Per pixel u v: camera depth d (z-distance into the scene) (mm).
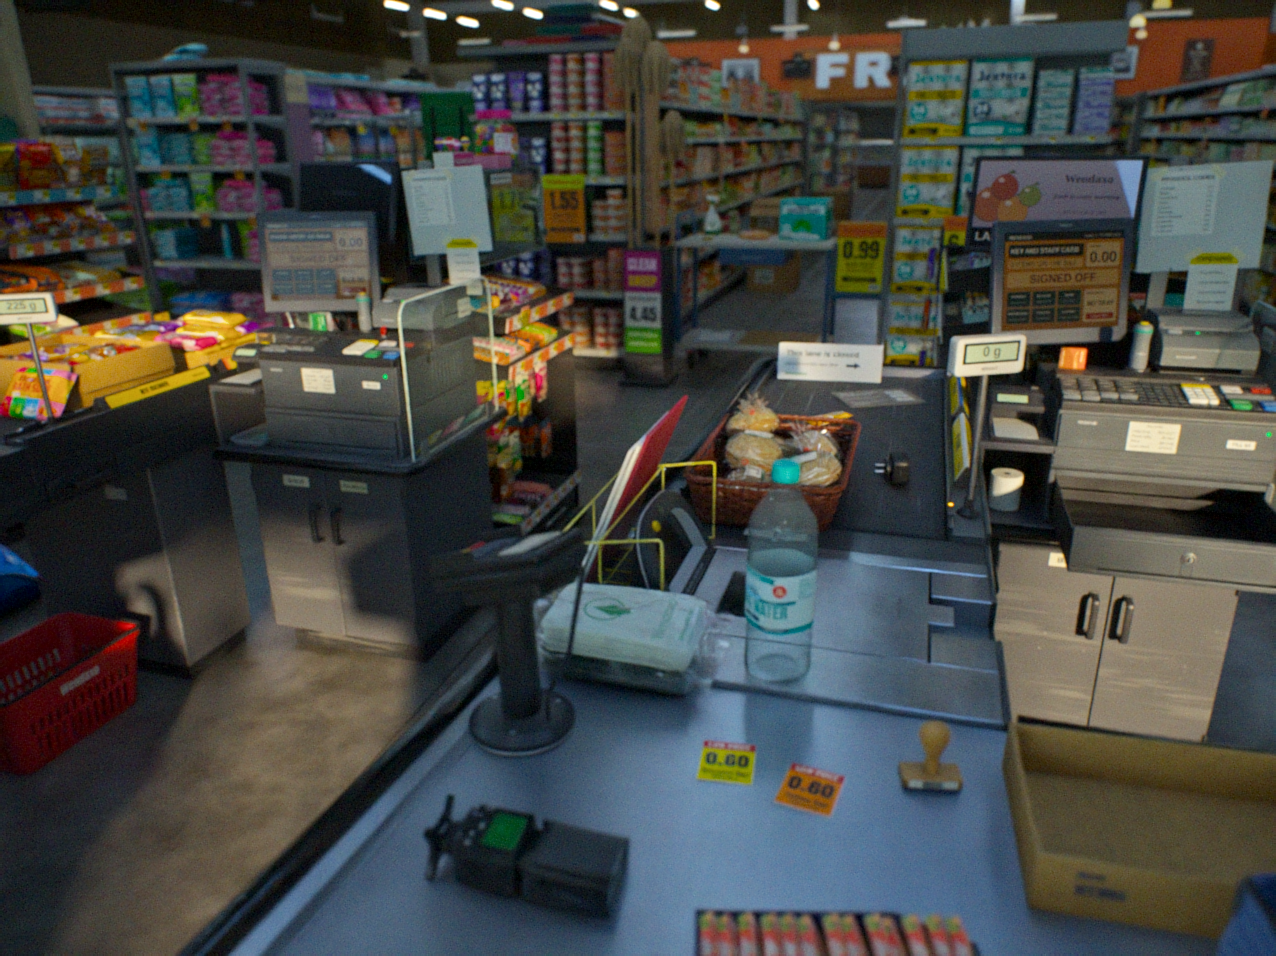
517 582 965
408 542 2623
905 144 5321
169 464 2566
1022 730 981
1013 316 2211
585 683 1174
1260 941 654
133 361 2474
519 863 832
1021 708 2250
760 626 1135
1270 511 1880
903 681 1151
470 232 2826
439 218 2838
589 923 815
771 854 890
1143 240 2313
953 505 1613
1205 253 2280
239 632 2931
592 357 6329
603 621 1154
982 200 2397
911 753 1032
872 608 1330
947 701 1109
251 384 2579
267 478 2690
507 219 3197
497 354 3173
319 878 863
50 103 8141
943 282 5467
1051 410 2099
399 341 2575
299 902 837
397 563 2656
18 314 2082
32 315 2090
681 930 807
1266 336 2147
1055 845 891
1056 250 2195
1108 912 806
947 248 3129
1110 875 793
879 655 1211
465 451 2909
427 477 2693
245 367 2700
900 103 5234
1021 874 862
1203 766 946
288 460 2573
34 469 2115
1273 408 1890
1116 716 2188
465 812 952
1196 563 1725
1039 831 909
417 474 2516
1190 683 2111
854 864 877
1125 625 2072
